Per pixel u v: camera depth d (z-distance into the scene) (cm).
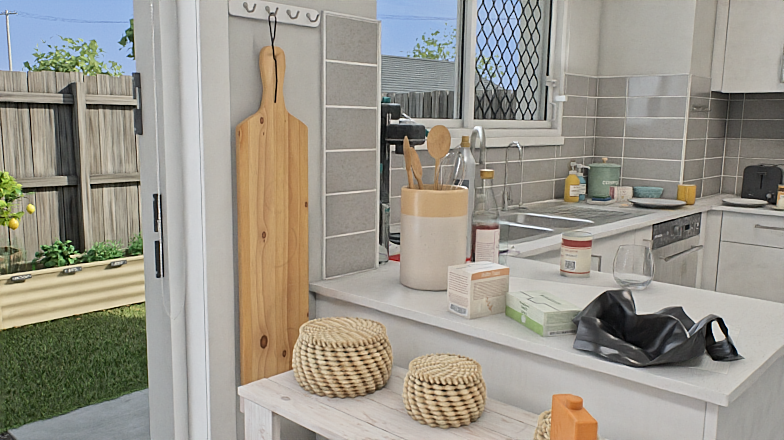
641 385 109.6
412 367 119.5
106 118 542.9
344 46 160.3
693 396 102.1
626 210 305.6
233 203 143.2
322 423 117.3
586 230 246.3
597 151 364.6
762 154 366.4
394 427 116.1
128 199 564.3
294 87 151.6
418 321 141.4
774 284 315.3
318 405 124.6
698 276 333.6
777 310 143.9
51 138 514.1
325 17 155.1
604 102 359.2
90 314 441.5
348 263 169.5
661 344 113.2
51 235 522.8
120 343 387.2
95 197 543.8
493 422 118.7
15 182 474.2
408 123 205.6
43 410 298.6
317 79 156.3
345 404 125.2
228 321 144.2
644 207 316.0
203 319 141.3
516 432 115.0
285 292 152.3
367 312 151.6
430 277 154.3
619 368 109.7
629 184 354.4
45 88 506.9
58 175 520.9
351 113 164.4
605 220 270.7
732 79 344.2
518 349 125.1
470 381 116.3
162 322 146.3
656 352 113.4
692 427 104.8
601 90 359.6
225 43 136.0
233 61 139.2
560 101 334.8
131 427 278.8
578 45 342.5
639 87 345.8
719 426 103.2
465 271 133.6
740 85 342.0
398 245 203.7
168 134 138.5
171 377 146.0
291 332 154.9
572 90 341.6
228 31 137.6
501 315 136.8
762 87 335.4
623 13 348.4
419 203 152.6
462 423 116.5
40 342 385.4
